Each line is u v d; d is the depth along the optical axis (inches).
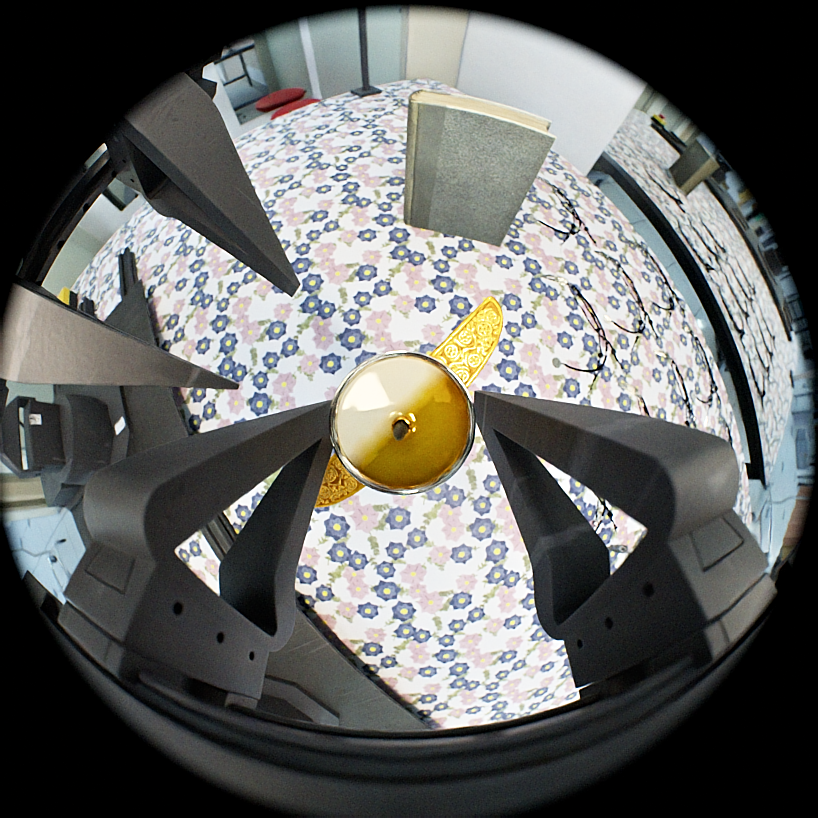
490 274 13.60
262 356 12.90
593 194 14.73
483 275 13.58
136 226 13.58
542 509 2.43
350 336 13.09
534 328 13.41
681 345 13.84
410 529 12.43
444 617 12.08
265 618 1.99
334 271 13.37
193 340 12.87
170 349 12.80
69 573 37.69
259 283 13.23
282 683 9.74
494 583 12.29
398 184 14.04
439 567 12.31
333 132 14.55
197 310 13.03
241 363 12.84
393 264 13.48
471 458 12.77
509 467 2.85
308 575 12.09
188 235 13.48
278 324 13.06
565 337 13.44
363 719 9.96
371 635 11.88
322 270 13.36
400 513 12.48
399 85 15.67
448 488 12.63
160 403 11.12
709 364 13.88
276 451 2.28
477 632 12.02
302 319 13.11
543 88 12.34
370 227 13.67
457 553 12.39
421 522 12.47
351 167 14.13
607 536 12.61
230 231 2.10
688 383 13.61
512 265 13.71
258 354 12.90
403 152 14.38
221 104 24.53
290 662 10.23
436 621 12.05
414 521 12.47
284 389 12.80
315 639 10.43
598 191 14.81
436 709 11.43
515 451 2.97
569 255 13.96
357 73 22.64
